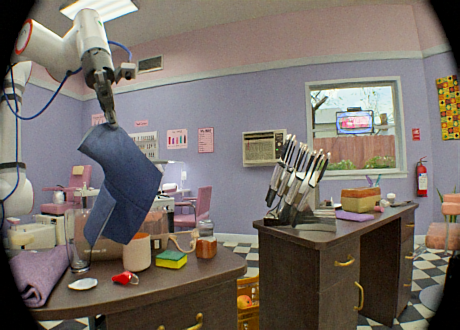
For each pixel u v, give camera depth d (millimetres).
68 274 527
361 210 1284
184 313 548
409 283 1427
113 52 4350
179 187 3838
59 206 3191
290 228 1006
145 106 4080
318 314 817
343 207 1367
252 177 3514
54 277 451
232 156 3611
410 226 1347
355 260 970
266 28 3539
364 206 1295
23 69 656
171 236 869
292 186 948
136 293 464
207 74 3750
